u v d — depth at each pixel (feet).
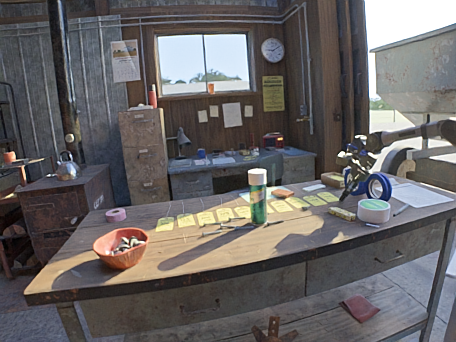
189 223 3.114
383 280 4.532
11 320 4.864
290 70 9.930
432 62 6.661
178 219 3.256
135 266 2.232
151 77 9.207
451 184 7.646
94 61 8.654
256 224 2.938
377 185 3.901
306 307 4.159
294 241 2.499
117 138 9.413
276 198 3.775
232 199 3.881
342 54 7.847
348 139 8.080
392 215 2.807
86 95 8.819
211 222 3.103
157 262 2.290
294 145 10.540
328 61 7.703
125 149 7.450
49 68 8.318
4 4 8.002
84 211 5.688
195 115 9.914
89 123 9.046
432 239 3.062
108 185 7.632
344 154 3.171
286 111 10.707
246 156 9.081
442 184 8.000
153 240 2.730
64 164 5.964
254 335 3.654
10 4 8.045
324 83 7.820
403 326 3.403
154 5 9.247
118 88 9.059
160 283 2.069
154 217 3.378
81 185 5.560
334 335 3.481
